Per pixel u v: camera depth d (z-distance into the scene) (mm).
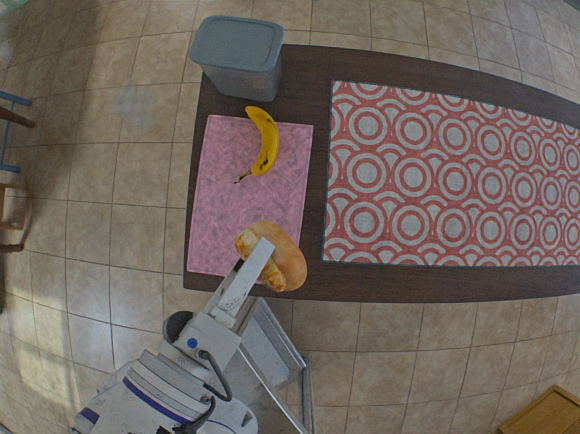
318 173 762
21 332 1532
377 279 754
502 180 757
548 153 758
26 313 1535
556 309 1509
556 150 758
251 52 583
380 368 1513
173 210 1546
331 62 771
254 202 757
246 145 762
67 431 1506
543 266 748
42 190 1558
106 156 1558
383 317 1522
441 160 760
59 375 1521
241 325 948
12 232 1552
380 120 764
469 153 760
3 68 1594
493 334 1511
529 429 1282
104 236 1545
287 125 762
